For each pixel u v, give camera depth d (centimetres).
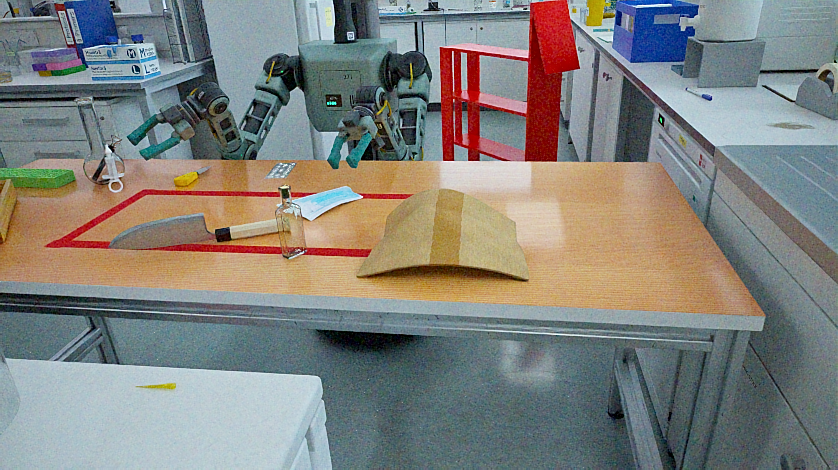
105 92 239.6
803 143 119.0
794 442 87.4
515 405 180.7
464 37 519.6
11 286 101.2
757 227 101.7
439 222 99.4
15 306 104.6
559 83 297.1
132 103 258.4
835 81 136.2
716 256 97.2
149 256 107.2
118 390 66.6
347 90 178.7
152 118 141.9
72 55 267.3
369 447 167.4
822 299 80.5
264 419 61.1
